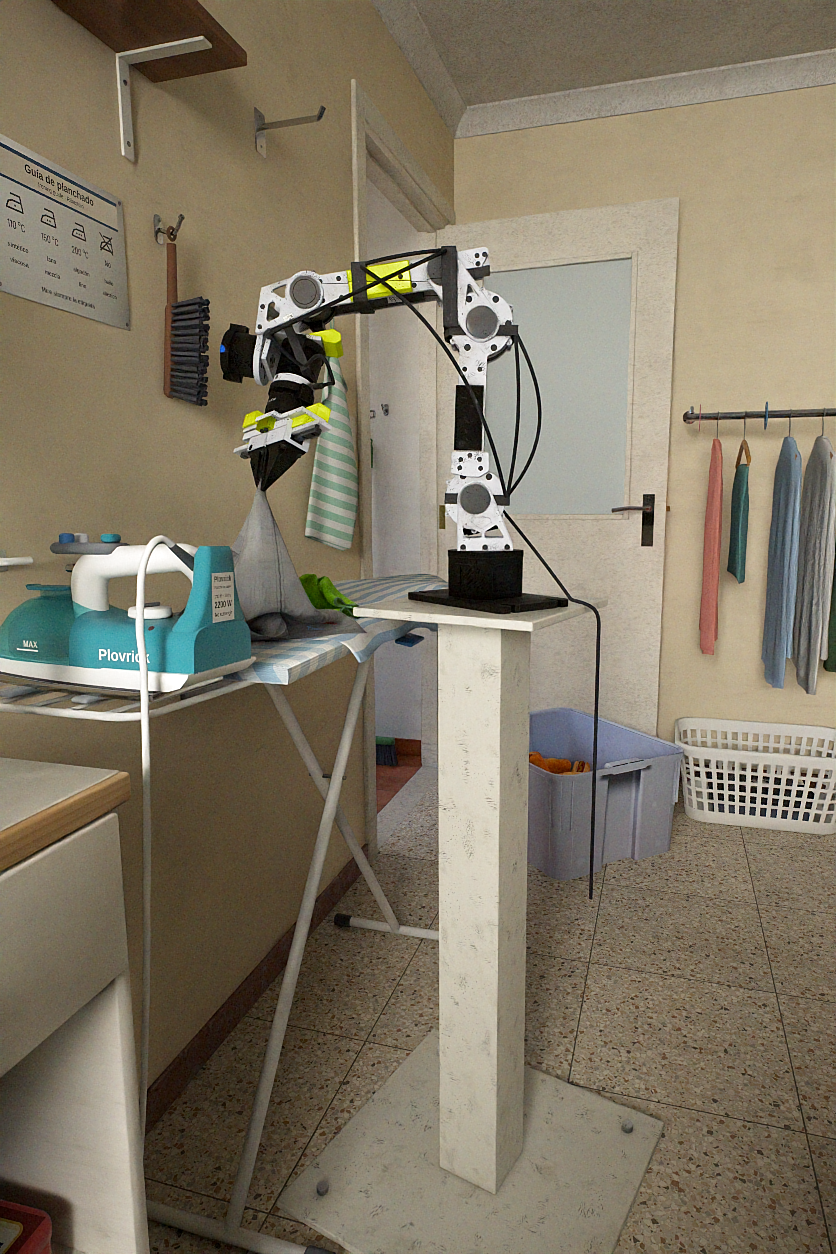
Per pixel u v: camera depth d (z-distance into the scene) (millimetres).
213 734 1499
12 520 1019
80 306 1115
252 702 1638
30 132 1021
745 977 1764
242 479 1562
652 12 2267
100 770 630
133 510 1248
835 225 2581
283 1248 1106
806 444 2705
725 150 2640
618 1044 1550
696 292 2732
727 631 2876
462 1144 1220
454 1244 1122
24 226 1014
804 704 2837
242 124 1508
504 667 1079
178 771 1395
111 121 1164
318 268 1851
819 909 2054
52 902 547
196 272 1385
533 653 2926
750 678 2878
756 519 2789
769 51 2468
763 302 2677
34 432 1048
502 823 1114
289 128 1688
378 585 1709
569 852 2201
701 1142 1312
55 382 1080
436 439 2951
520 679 1127
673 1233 1150
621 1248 1128
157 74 1223
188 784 1426
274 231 1644
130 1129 670
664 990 1719
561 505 2824
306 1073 1477
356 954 1863
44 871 539
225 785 1549
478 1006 1167
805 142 2569
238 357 1070
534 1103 1383
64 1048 672
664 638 2946
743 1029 1591
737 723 2836
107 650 759
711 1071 1475
